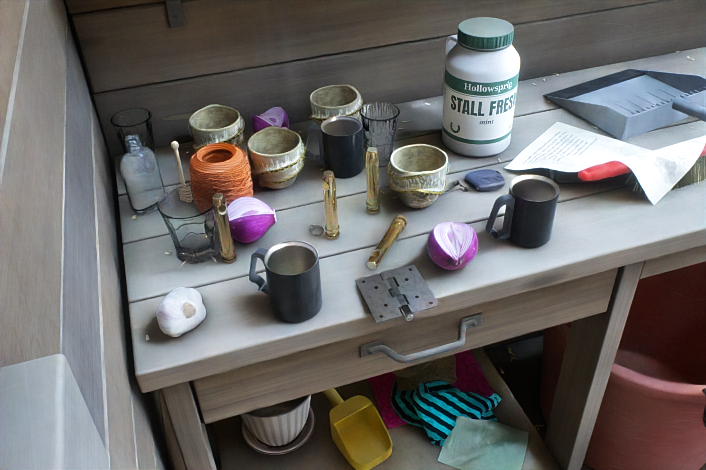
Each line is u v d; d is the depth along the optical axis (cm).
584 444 135.9
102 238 89.8
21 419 32.0
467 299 94.3
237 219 98.0
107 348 73.1
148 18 113.4
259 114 127.6
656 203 107.3
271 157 108.1
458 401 150.0
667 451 151.8
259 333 87.8
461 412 148.7
